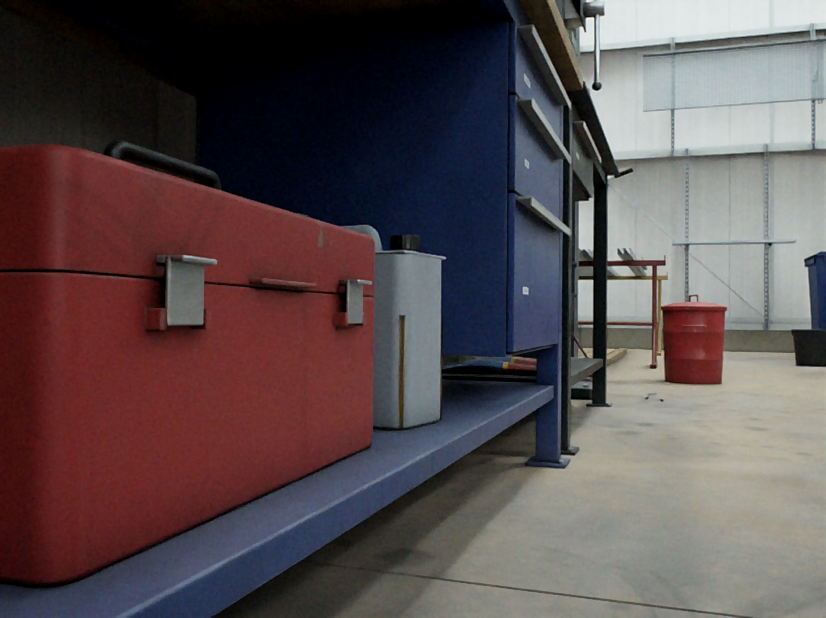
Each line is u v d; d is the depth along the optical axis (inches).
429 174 49.74
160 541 19.08
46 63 61.21
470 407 49.47
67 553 15.99
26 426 15.87
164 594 15.80
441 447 34.57
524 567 39.28
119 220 17.44
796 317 318.55
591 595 35.34
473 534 45.23
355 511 25.24
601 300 112.91
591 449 75.25
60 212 15.96
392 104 50.70
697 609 33.67
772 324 314.46
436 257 41.81
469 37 49.01
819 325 249.17
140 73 72.16
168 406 19.29
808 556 41.34
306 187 52.71
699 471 64.68
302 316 26.83
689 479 61.39
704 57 307.91
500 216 48.12
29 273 15.92
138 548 18.18
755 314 323.89
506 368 78.47
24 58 59.10
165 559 17.97
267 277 24.33
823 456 72.23
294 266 26.20
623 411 106.68
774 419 99.34
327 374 28.98
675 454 72.82
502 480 60.44
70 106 63.74
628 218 342.14
